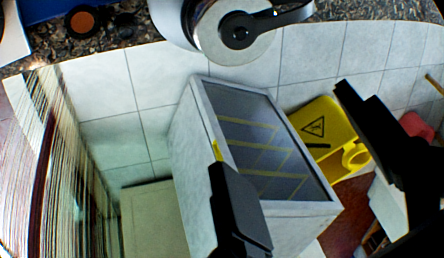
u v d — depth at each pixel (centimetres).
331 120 175.8
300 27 157.1
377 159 10.4
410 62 193.1
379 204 277.8
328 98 188.7
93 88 151.1
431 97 226.4
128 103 162.3
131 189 191.2
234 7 21.8
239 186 13.9
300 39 162.0
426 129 208.6
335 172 186.4
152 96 163.4
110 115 164.2
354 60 180.2
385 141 9.3
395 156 9.6
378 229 363.6
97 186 192.3
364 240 373.6
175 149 163.3
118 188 202.5
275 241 118.9
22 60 44.4
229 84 165.0
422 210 7.5
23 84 134.4
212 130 125.5
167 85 161.3
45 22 41.8
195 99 149.2
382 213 273.8
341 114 175.3
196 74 159.3
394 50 182.4
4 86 131.9
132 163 190.8
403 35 175.7
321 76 182.3
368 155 168.5
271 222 107.5
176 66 155.4
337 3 52.1
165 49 147.8
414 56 190.3
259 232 12.7
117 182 198.6
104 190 199.7
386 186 255.2
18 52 41.7
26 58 44.4
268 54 163.8
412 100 221.0
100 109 160.1
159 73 155.6
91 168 181.2
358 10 53.9
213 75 164.3
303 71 176.7
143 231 168.4
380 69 190.4
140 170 196.5
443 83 219.7
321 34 162.8
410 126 220.8
